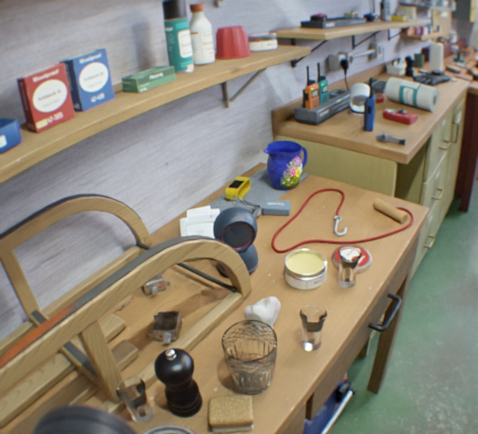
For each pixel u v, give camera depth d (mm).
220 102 1112
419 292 1919
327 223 1015
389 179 1173
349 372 1599
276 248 940
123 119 636
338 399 1295
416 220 995
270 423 597
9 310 787
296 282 823
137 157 949
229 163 1236
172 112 986
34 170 742
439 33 2386
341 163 1254
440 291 1905
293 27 1229
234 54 902
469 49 3230
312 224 1017
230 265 735
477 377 1467
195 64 882
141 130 930
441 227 2342
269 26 1158
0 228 718
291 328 750
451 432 1295
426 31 2192
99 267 964
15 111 659
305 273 825
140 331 776
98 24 723
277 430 591
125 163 926
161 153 1006
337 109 1374
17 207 736
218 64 861
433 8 1939
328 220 1025
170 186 1070
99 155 860
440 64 2088
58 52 681
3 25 559
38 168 748
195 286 869
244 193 1160
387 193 1203
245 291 805
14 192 720
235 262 744
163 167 1028
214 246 680
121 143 897
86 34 713
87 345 531
